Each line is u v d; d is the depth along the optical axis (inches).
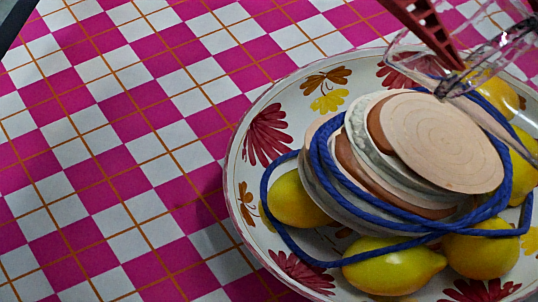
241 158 22.82
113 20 29.82
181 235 24.72
